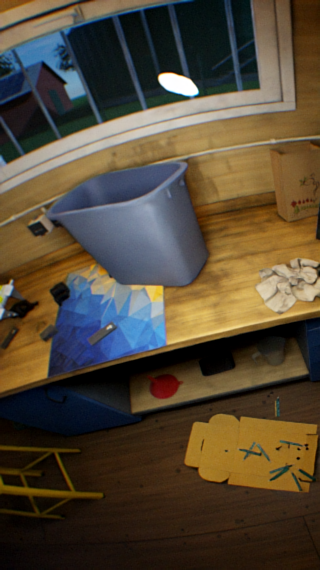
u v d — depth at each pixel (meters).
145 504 1.332
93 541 1.203
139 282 0.871
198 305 0.845
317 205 1.008
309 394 1.632
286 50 0.477
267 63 0.522
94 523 1.256
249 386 1.465
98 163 0.695
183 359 1.537
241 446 1.459
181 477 1.411
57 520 1.237
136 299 0.863
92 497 1.251
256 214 1.062
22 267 0.924
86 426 1.336
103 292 0.885
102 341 0.790
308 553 1.238
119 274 0.829
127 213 0.562
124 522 1.275
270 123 0.759
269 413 1.582
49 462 1.405
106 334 0.795
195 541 1.252
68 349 0.779
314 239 0.978
